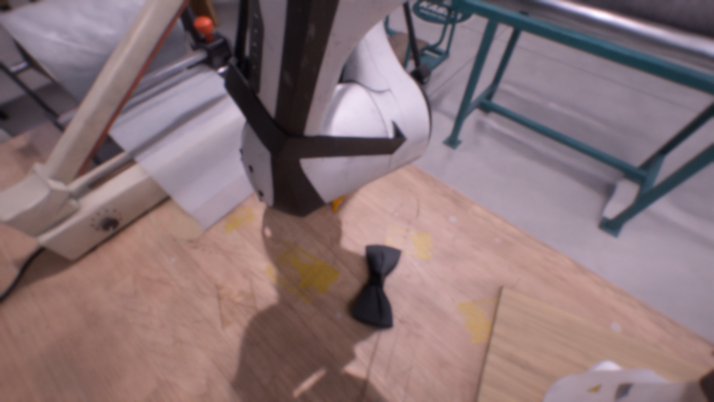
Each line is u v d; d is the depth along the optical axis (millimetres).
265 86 172
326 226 536
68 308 464
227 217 550
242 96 194
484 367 401
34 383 409
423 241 515
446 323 443
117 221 500
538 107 2018
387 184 585
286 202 242
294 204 242
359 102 249
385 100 255
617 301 455
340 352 424
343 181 254
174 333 442
